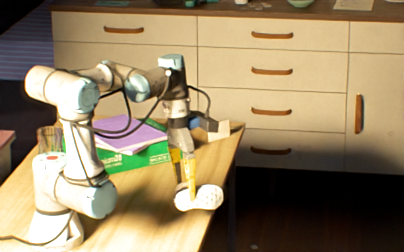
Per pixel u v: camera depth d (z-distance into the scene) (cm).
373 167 435.2
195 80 435.1
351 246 412.8
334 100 428.5
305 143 436.5
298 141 436.7
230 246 342.6
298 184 469.9
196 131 323.8
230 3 434.2
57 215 247.9
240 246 413.5
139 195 279.1
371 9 423.3
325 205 448.8
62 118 231.4
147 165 297.6
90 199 235.4
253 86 432.0
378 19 413.6
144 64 436.4
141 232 258.4
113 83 249.2
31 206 273.0
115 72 249.3
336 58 422.7
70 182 236.8
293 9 424.1
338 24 418.0
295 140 436.8
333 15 415.9
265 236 421.5
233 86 433.4
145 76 243.9
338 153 435.6
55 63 442.5
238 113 436.9
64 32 437.3
